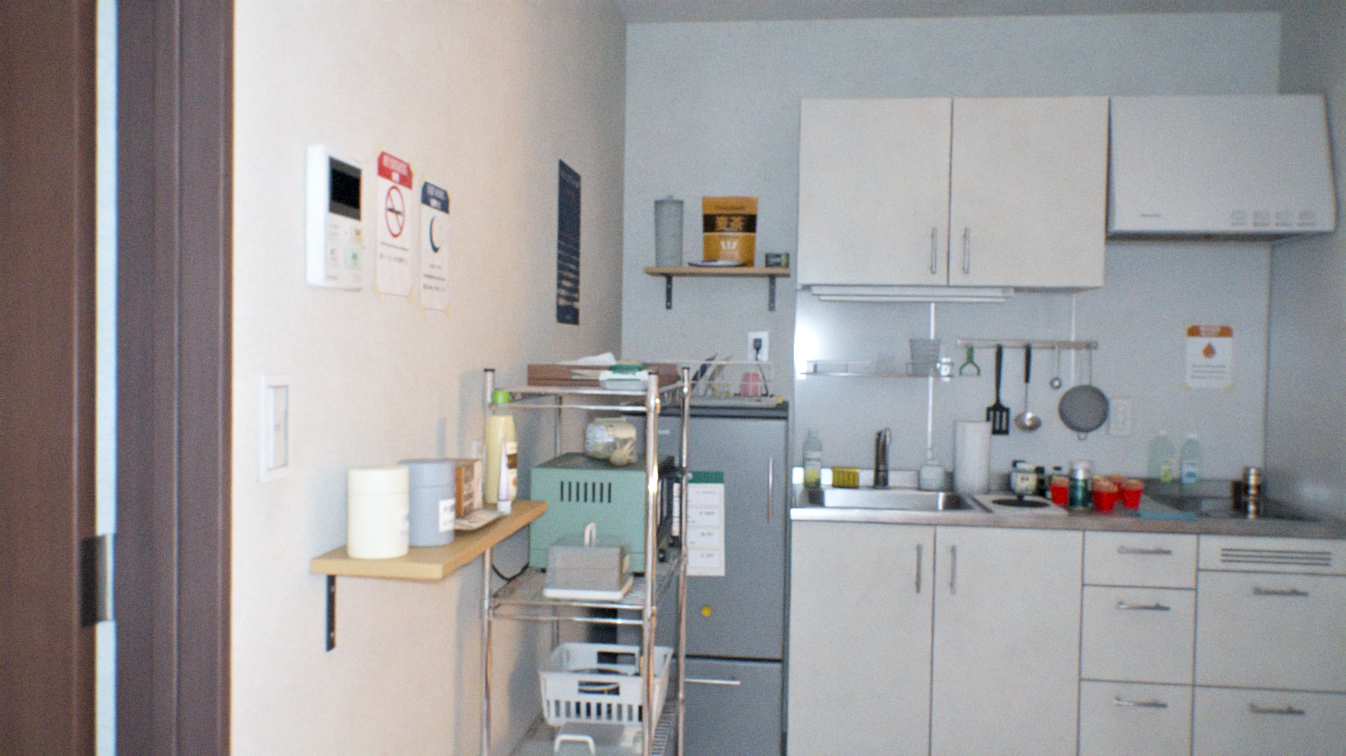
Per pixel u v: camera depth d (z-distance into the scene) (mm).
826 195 3257
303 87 1288
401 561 1322
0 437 1074
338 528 1413
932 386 3573
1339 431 2986
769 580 3049
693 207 3655
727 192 3640
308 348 1315
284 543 1263
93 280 1090
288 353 1264
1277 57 3425
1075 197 3173
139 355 1111
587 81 3006
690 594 3076
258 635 1206
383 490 1330
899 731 3038
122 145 1107
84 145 1072
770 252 3448
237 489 1154
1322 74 3137
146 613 1118
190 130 1098
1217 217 3060
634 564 2128
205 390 1104
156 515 1102
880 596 3034
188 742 1117
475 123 1975
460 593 1943
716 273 3472
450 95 1830
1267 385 3446
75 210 1061
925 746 3030
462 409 1932
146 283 1108
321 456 1358
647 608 1899
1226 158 3088
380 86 1524
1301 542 2898
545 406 1920
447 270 1830
